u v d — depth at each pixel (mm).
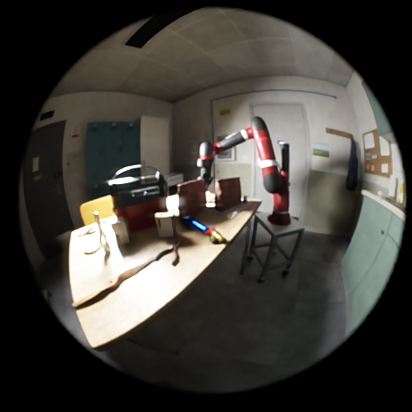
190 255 353
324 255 999
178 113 2415
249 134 802
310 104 1046
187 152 2563
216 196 673
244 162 1978
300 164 1486
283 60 668
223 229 504
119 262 282
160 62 846
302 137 1341
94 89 726
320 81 696
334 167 1154
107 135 1114
